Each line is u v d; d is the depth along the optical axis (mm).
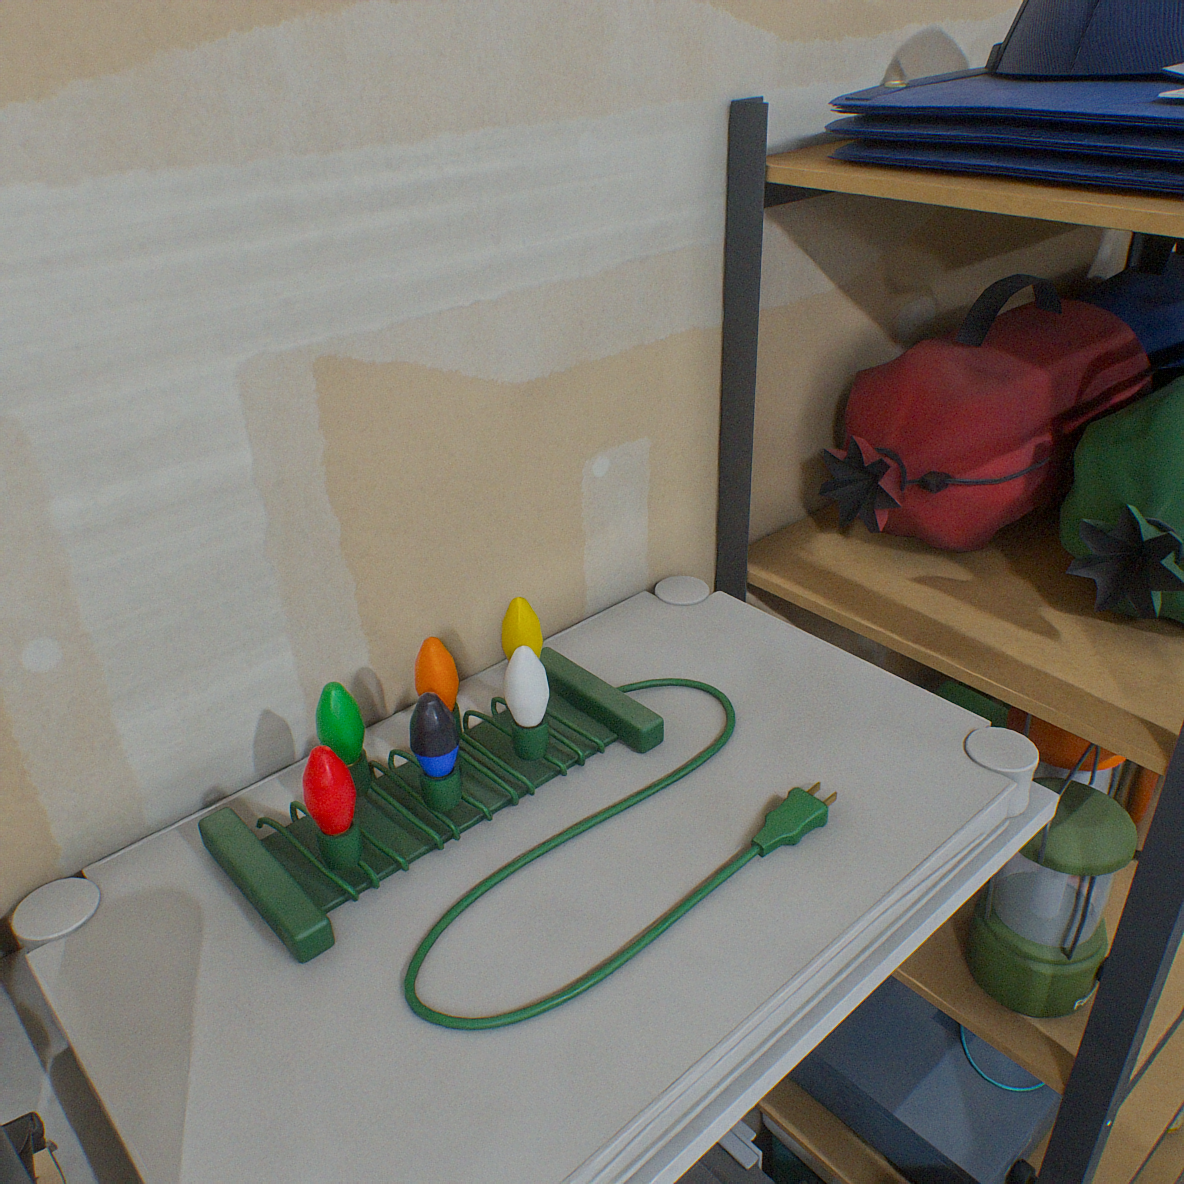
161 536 578
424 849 609
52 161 477
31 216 479
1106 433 793
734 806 641
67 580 551
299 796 660
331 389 615
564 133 660
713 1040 500
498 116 624
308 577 652
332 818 555
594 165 685
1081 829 825
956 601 857
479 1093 480
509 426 718
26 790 578
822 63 796
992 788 648
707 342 823
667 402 817
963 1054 1183
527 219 665
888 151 703
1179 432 736
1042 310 961
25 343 497
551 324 710
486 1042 503
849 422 920
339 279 593
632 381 782
